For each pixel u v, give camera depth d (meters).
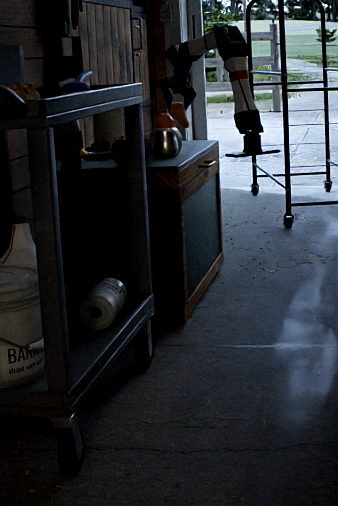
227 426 2.294
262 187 6.307
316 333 3.010
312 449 2.126
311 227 4.807
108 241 3.128
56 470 2.085
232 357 2.820
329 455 2.087
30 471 2.084
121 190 3.071
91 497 1.945
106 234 3.124
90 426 2.337
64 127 2.946
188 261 3.225
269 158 8.004
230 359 2.802
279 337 2.991
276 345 2.911
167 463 2.098
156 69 6.132
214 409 2.411
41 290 1.899
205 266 3.569
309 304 3.358
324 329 3.047
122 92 2.391
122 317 2.621
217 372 2.694
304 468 2.029
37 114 1.816
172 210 3.061
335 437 2.184
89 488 1.988
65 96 1.929
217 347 2.925
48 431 2.316
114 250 3.131
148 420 2.360
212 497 1.919
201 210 3.489
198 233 3.423
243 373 2.673
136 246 2.669
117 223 3.108
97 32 4.562
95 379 2.136
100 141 3.667
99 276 3.162
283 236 4.611
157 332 3.118
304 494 1.905
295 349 2.861
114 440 2.243
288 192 4.733
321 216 5.110
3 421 2.392
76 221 3.135
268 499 1.894
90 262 3.157
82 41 4.317
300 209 5.366
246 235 4.683
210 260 3.686
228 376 2.655
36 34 3.936
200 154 3.431
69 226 3.144
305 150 8.525
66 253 3.167
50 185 1.847
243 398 2.477
